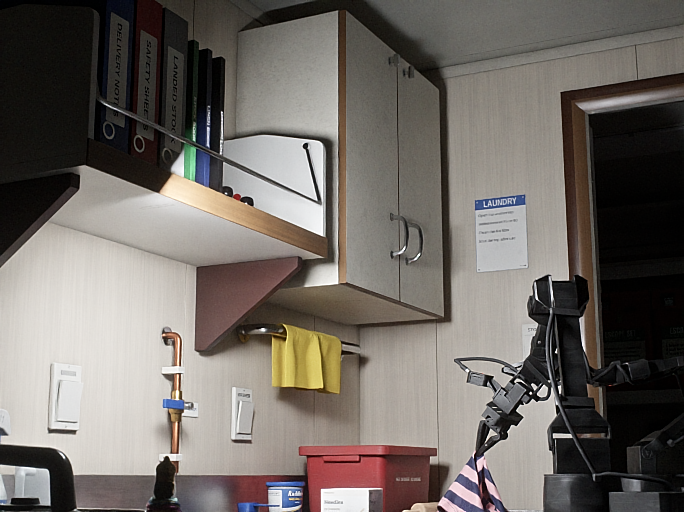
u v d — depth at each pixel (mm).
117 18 1724
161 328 2248
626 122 3630
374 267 2523
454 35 2913
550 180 2931
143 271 2210
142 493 2100
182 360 2305
